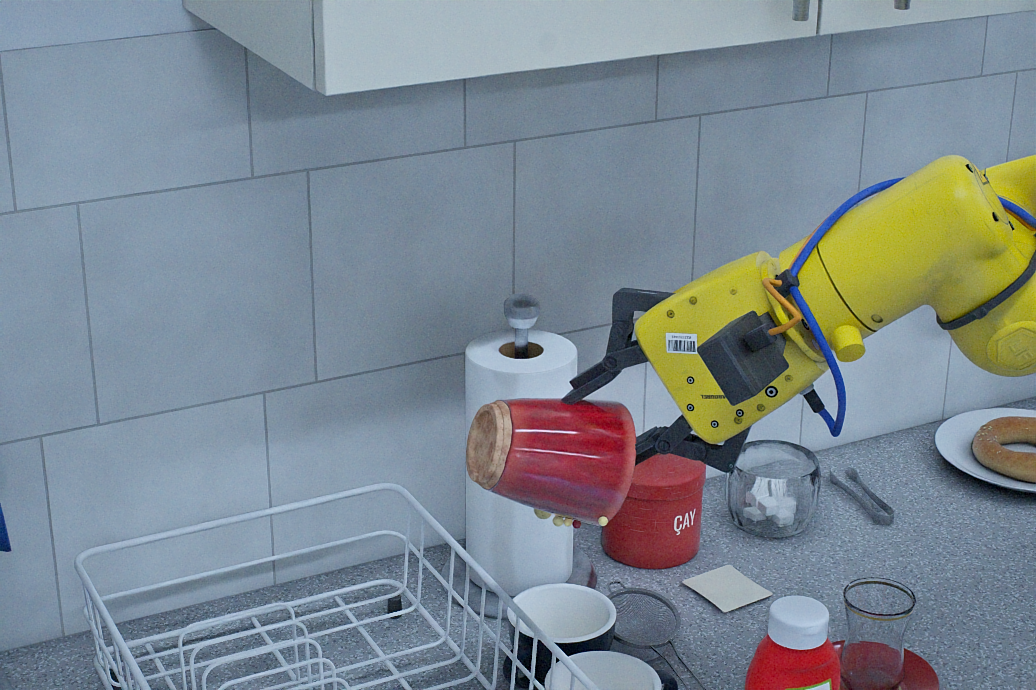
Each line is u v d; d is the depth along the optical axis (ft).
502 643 4.617
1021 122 6.099
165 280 4.804
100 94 4.531
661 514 5.357
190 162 4.715
